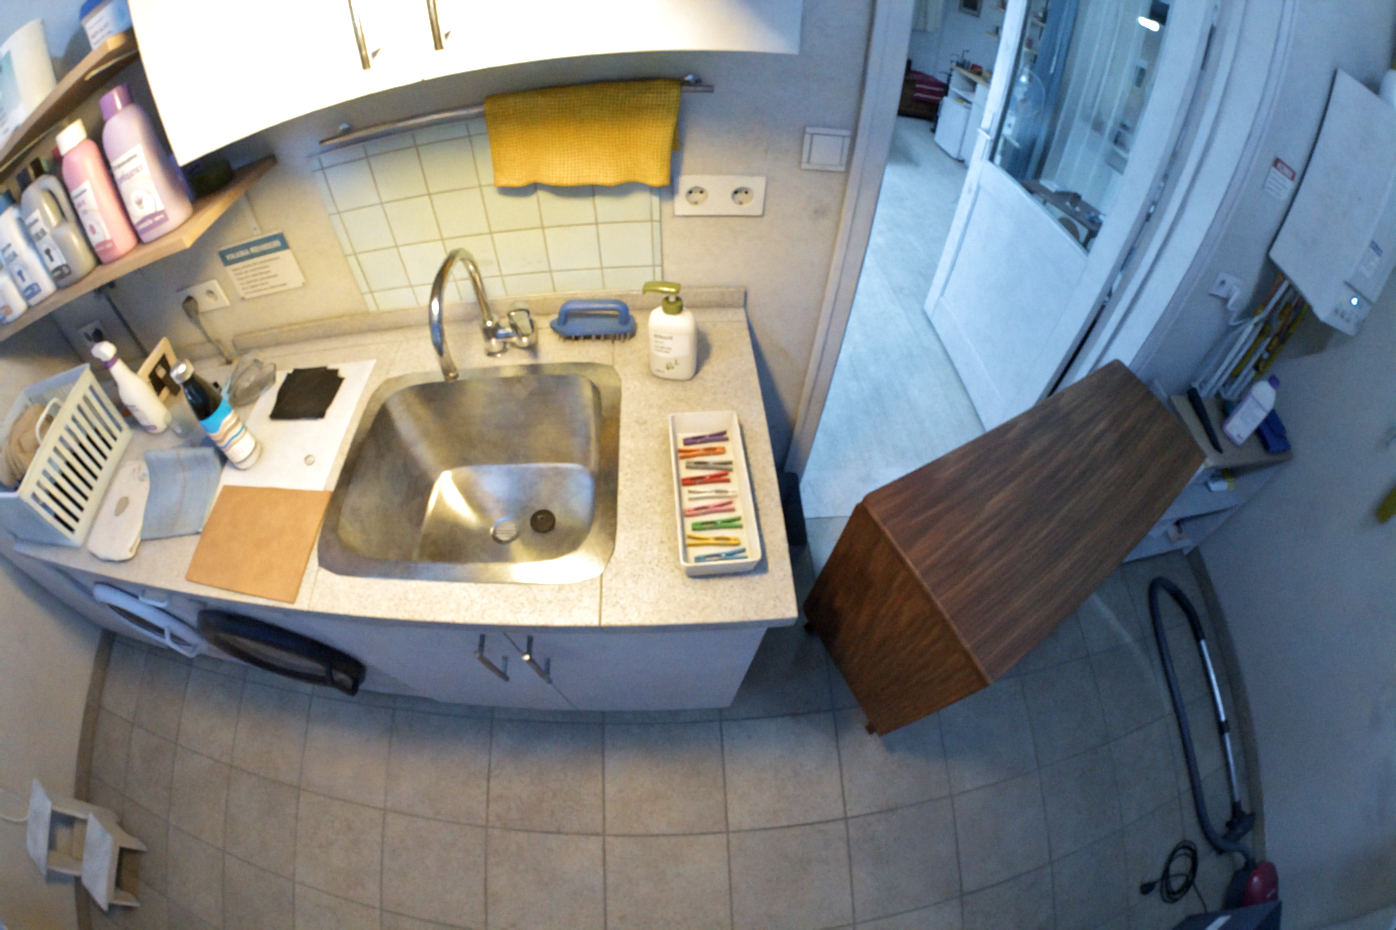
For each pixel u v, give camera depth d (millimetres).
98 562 675
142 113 399
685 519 768
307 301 989
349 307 1019
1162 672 1320
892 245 2923
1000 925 914
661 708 1311
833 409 2103
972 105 3648
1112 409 1067
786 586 705
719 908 1057
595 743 1354
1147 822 994
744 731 1373
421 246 916
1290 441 1033
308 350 1036
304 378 952
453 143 759
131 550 694
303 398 916
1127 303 1169
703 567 689
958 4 3712
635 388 932
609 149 745
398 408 960
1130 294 1150
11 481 577
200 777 1119
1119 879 897
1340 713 571
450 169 797
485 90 697
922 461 1940
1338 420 782
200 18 283
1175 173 860
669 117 707
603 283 1021
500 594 699
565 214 893
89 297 818
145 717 1198
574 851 1158
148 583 664
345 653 1066
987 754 1265
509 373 959
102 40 269
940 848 1108
